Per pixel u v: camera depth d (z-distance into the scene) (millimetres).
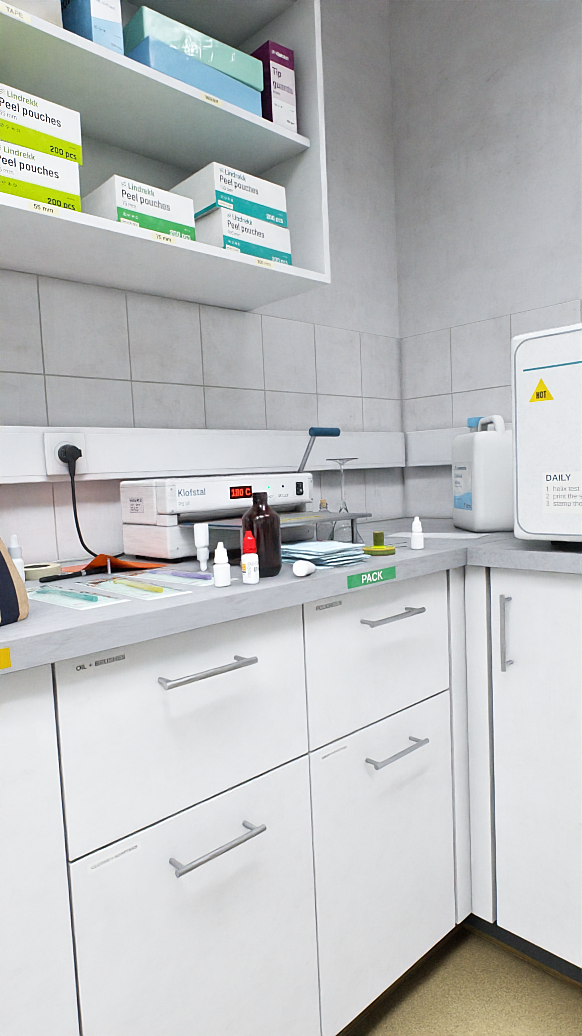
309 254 1505
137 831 861
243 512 1444
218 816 947
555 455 1190
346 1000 1156
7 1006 745
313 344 1883
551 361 1180
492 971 1400
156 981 882
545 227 1787
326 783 1103
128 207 1154
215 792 942
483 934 1500
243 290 1514
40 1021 773
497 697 1345
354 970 1169
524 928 1348
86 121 1328
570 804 1252
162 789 880
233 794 965
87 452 1367
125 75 1182
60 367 1371
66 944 792
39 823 765
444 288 2029
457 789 1386
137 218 1167
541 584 1254
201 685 919
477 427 1713
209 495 1322
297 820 1058
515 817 1340
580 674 1215
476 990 1352
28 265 1275
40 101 1044
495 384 1926
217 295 1546
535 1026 1259
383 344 2100
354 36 1974
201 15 1495
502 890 1377
